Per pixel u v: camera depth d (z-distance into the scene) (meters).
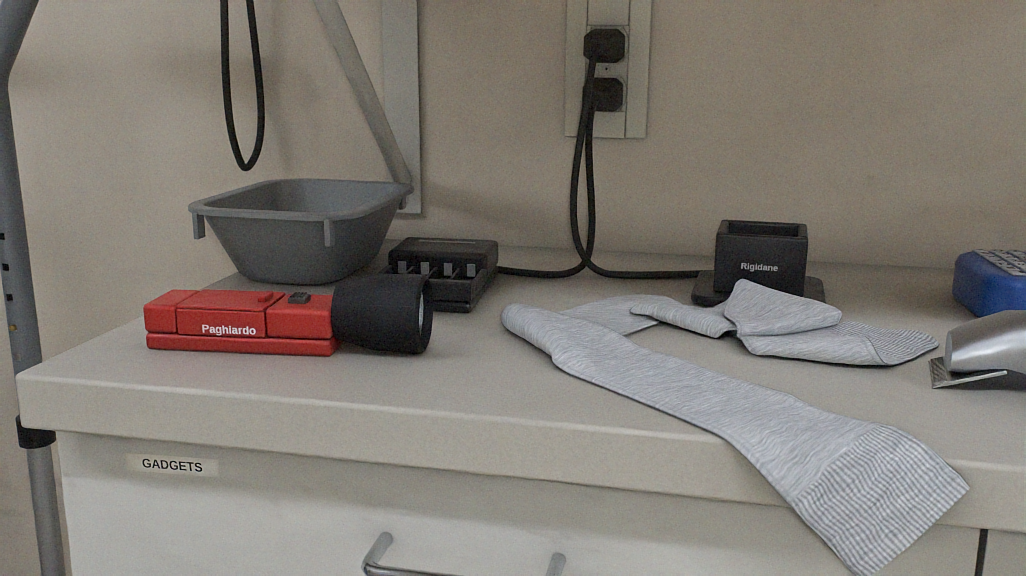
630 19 0.782
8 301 0.782
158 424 0.509
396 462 0.484
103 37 0.893
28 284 0.786
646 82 0.791
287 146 0.880
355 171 0.871
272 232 0.683
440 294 0.639
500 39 0.814
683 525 0.485
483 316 0.635
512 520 0.506
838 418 0.457
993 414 0.475
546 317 0.581
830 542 0.431
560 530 0.501
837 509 0.428
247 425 0.498
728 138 0.793
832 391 0.504
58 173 0.939
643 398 0.486
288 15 0.849
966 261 0.658
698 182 0.807
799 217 0.796
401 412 0.477
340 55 0.710
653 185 0.816
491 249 0.713
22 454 1.032
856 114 0.767
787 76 0.771
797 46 0.764
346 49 0.704
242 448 0.502
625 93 0.796
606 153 0.818
